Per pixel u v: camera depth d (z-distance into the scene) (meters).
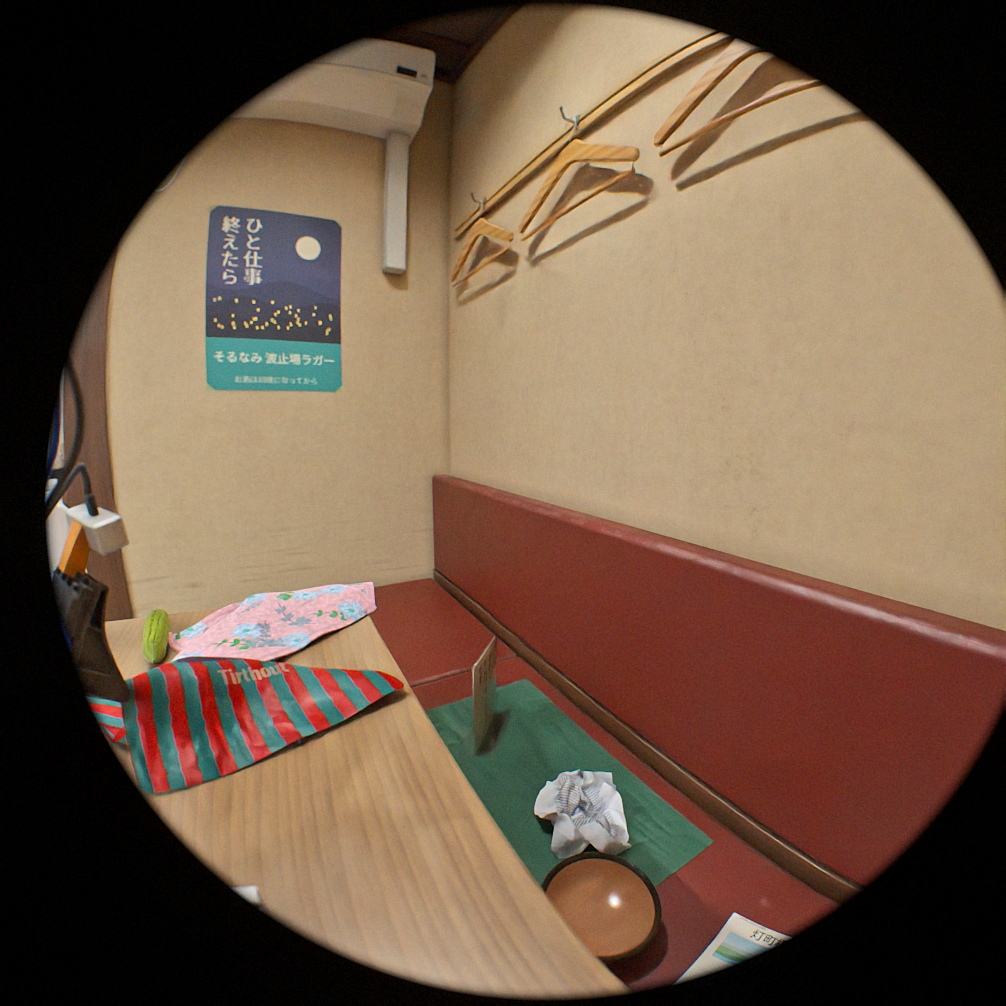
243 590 1.394
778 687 0.560
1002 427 0.390
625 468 0.894
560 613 0.994
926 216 0.418
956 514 0.439
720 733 0.643
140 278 1.083
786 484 0.616
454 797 0.359
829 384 0.551
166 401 1.192
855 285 0.507
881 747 0.446
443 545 1.629
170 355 1.177
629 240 0.829
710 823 0.632
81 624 0.271
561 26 0.919
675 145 0.663
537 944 0.235
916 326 0.455
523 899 0.268
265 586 1.432
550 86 0.987
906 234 0.444
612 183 0.798
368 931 0.232
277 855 0.281
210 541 1.319
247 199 1.208
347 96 1.164
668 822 0.638
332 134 1.300
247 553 1.387
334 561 1.552
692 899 0.505
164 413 1.194
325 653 0.591
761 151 0.581
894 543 0.499
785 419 0.609
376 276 1.477
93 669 0.293
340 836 0.309
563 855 0.576
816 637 0.514
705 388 0.719
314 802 0.339
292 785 0.355
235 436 1.318
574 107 0.921
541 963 0.221
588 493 1.003
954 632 0.392
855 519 0.538
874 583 0.522
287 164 1.248
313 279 1.366
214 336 1.236
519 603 1.157
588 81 0.870
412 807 0.345
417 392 1.626
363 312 1.475
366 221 1.423
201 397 1.246
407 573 1.713
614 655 0.844
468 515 1.404
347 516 1.555
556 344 1.063
